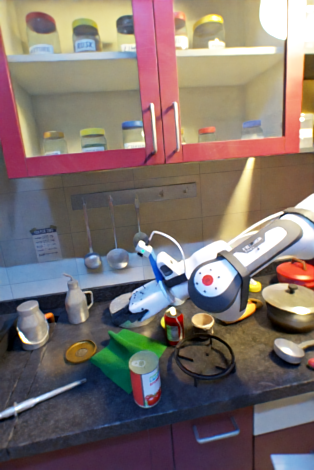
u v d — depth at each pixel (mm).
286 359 668
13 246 1026
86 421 575
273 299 833
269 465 720
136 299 613
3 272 1042
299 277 985
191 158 739
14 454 541
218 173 1089
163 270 577
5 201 984
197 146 734
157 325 908
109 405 610
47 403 631
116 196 1029
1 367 770
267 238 465
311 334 786
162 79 680
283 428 700
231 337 808
